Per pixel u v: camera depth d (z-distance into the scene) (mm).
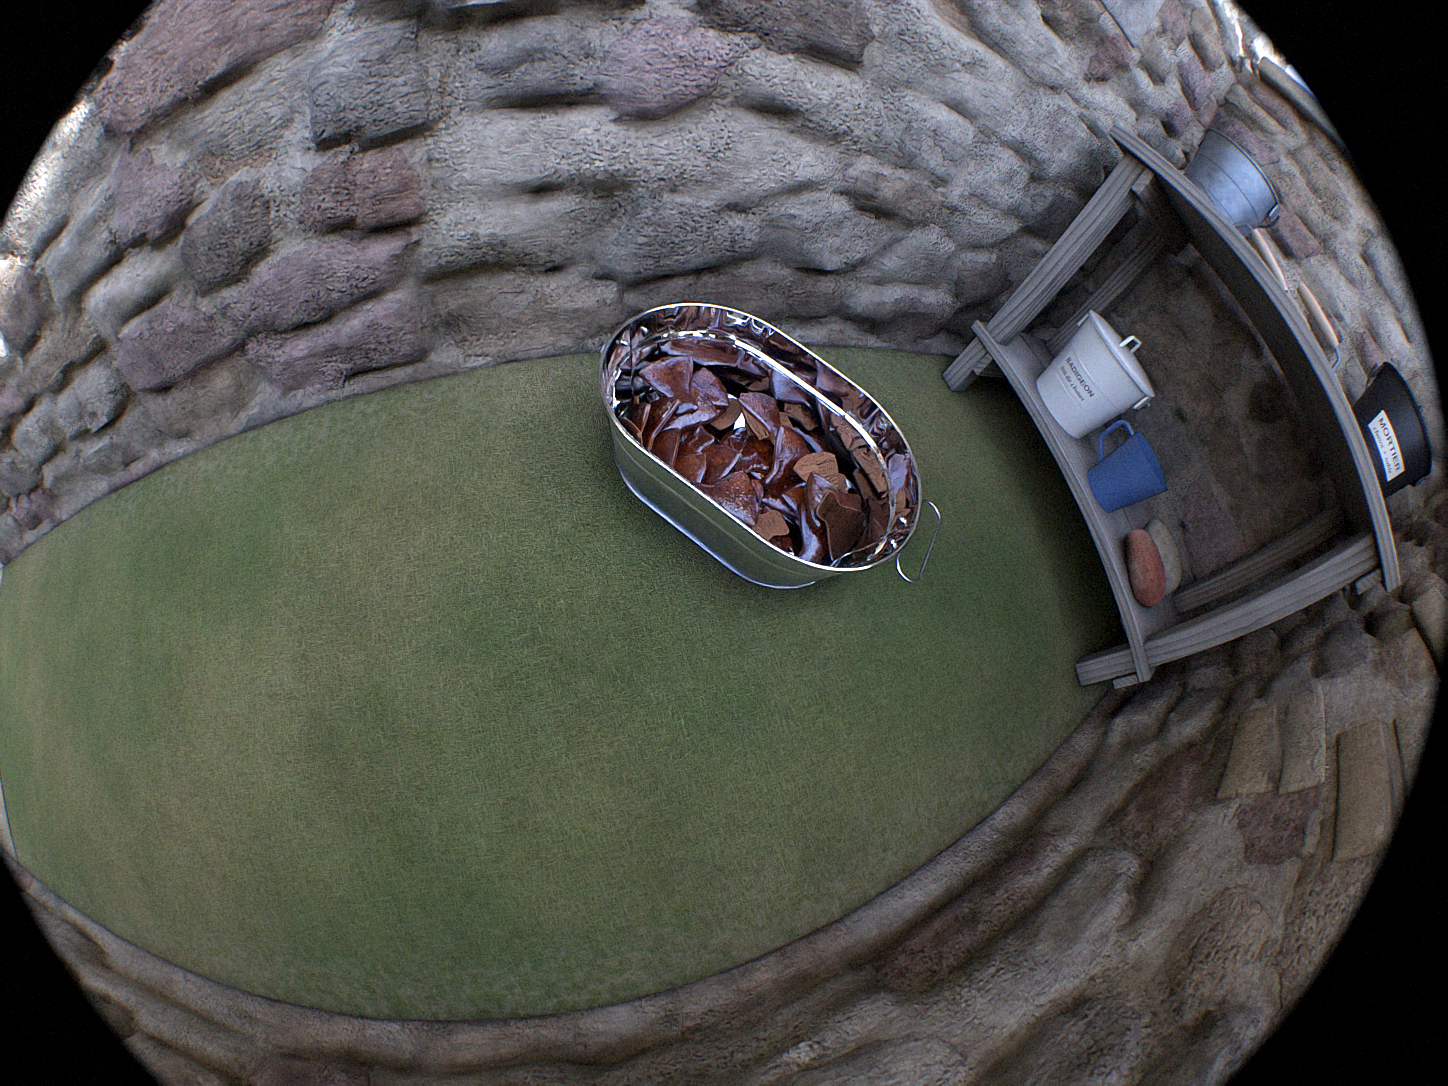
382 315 444
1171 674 528
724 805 448
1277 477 323
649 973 341
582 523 546
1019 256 638
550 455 572
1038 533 758
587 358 656
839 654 552
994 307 798
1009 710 576
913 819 480
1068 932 188
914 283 723
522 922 339
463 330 556
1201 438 522
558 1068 200
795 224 520
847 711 524
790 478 609
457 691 432
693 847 421
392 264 393
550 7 187
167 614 323
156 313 212
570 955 333
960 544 681
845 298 729
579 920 356
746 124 371
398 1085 121
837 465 635
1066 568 745
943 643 597
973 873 395
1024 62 232
